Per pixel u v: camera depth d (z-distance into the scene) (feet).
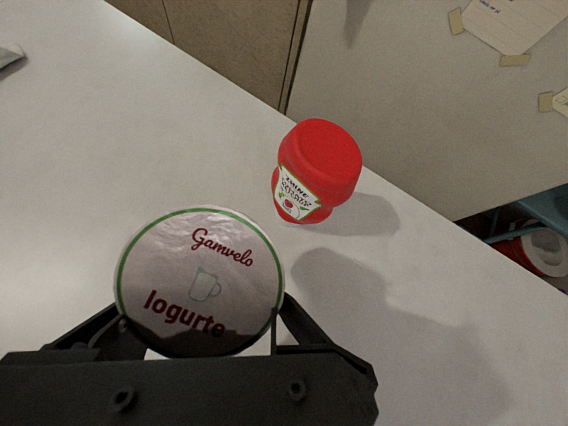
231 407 0.169
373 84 1.601
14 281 0.760
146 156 0.991
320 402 0.175
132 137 1.006
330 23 1.448
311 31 1.547
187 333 0.340
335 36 1.491
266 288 0.348
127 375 0.183
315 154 0.568
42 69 1.023
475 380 0.965
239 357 0.199
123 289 0.322
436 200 2.118
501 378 0.991
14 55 0.978
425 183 2.033
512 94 1.245
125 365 0.189
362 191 1.160
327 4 1.377
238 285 0.342
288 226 1.005
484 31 1.114
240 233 0.334
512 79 1.198
